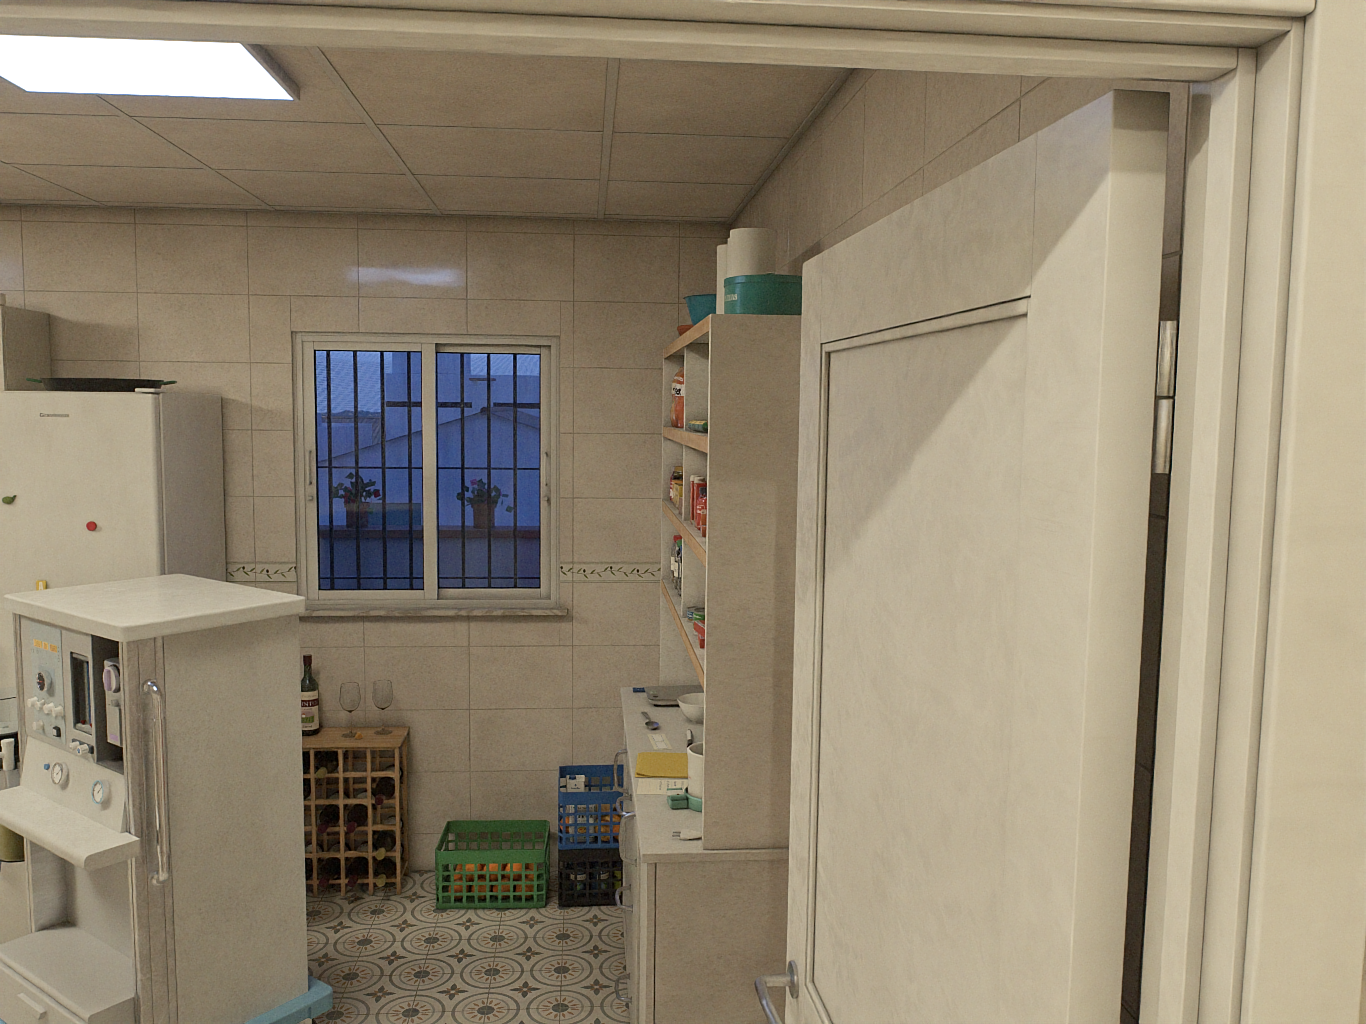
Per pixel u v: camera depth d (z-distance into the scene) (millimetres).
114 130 2818
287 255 3991
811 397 1481
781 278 2230
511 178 3359
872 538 1240
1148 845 1060
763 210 3376
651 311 4129
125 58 2140
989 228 885
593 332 4117
